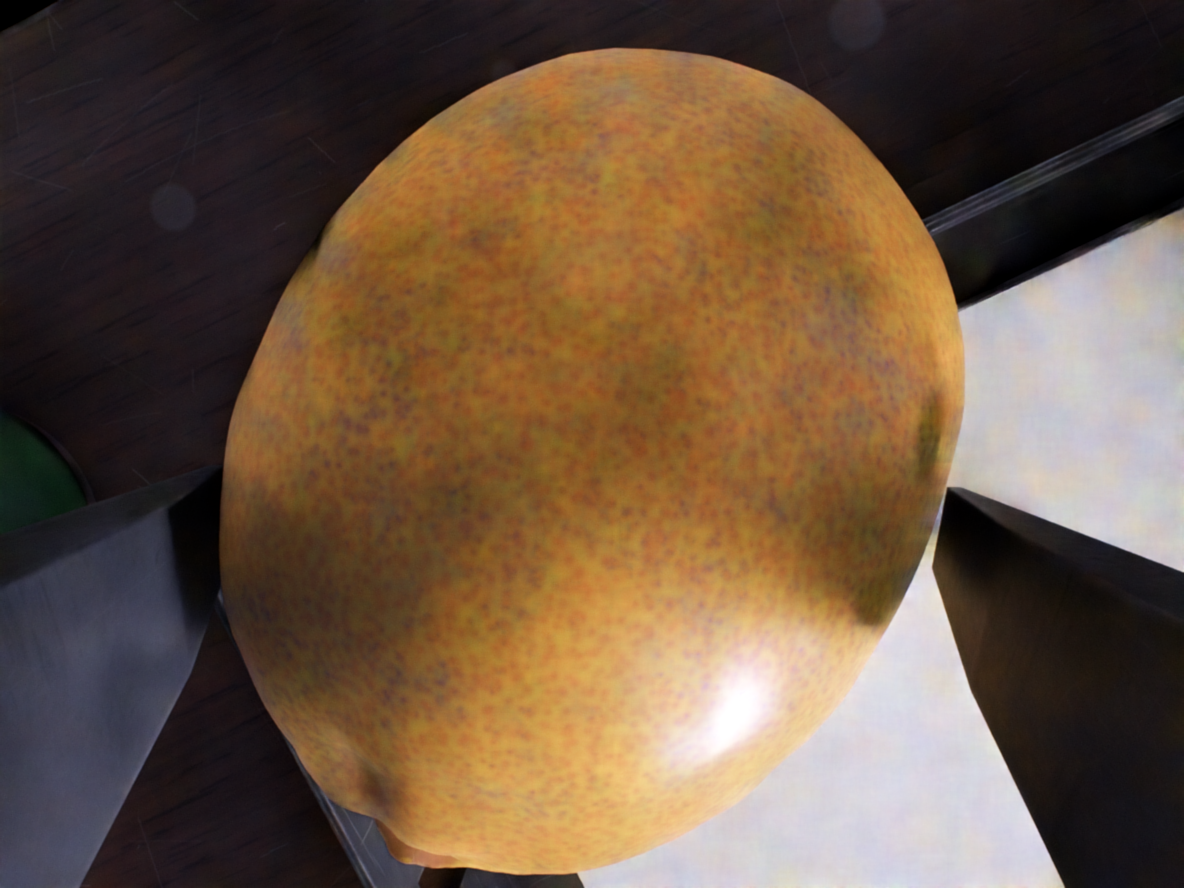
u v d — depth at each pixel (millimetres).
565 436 77
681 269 81
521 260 82
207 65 230
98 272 237
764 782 237
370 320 84
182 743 252
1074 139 229
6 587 71
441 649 79
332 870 255
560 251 82
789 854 239
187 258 236
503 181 88
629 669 80
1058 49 227
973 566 101
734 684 83
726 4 227
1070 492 227
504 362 79
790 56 228
